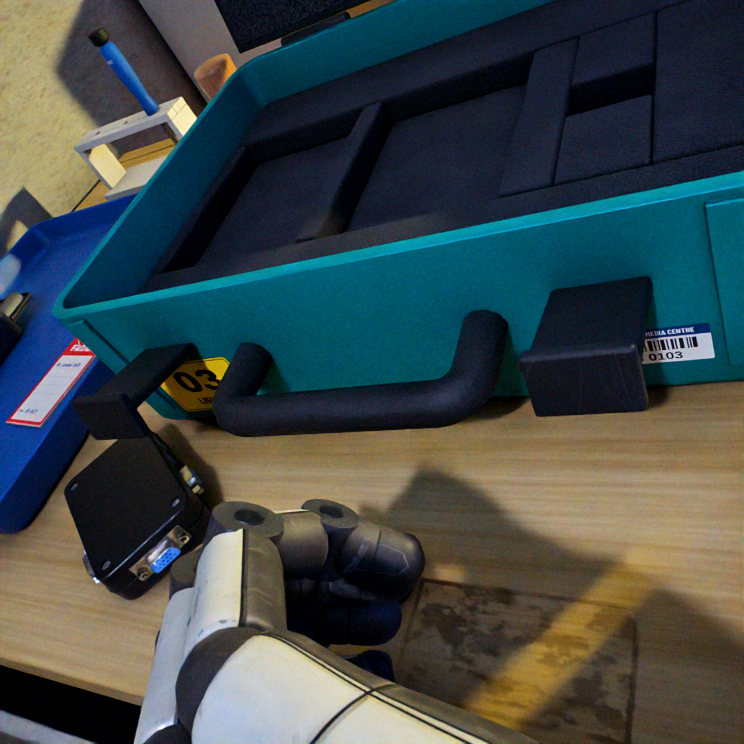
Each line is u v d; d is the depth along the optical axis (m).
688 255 0.228
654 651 0.224
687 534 0.244
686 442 0.268
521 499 0.284
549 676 0.233
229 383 0.318
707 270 0.230
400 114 0.460
